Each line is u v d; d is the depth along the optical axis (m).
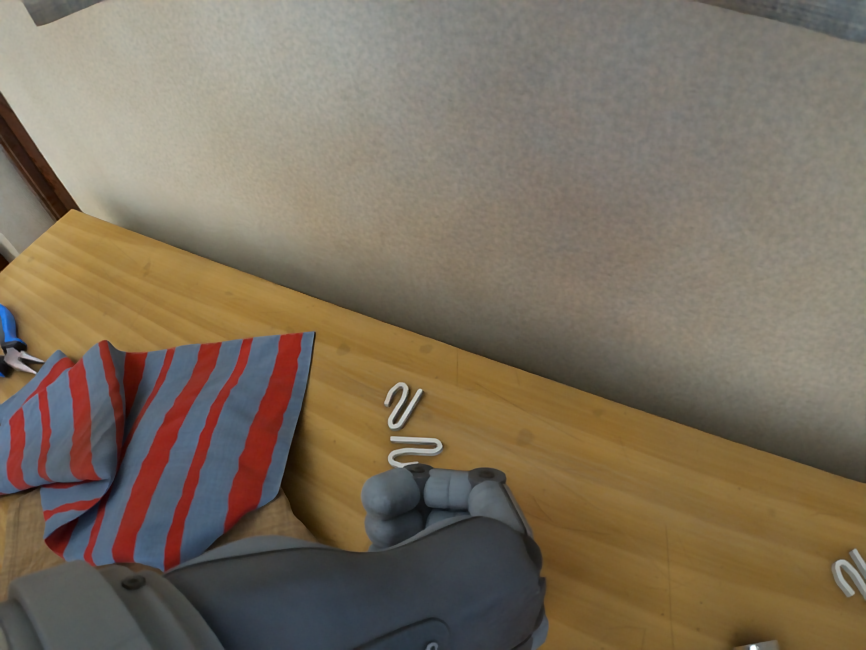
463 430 0.246
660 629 0.172
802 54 0.119
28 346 0.330
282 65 0.224
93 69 0.304
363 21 0.186
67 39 0.291
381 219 0.278
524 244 0.239
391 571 0.093
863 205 0.139
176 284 0.351
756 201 0.162
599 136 0.177
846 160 0.133
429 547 0.101
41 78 0.351
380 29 0.186
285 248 0.358
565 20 0.150
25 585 0.058
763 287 0.186
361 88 0.214
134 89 0.298
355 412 0.261
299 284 0.391
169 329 0.321
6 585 0.206
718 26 0.127
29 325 0.346
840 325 0.177
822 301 0.175
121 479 0.223
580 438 0.234
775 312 0.191
